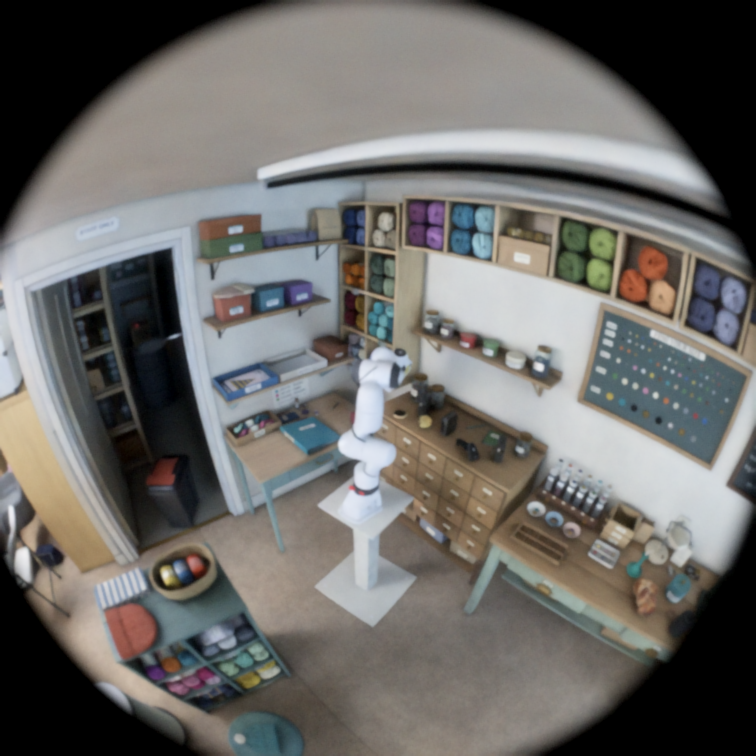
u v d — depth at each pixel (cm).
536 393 182.7
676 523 108.9
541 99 29.2
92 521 177.1
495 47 18.4
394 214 196.8
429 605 200.1
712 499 106.7
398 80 31.0
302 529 256.4
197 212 164.5
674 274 103.8
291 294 206.5
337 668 160.3
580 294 145.7
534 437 191.5
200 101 30.8
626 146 34.1
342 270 241.5
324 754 108.1
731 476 95.7
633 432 141.6
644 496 141.4
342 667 161.1
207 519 256.5
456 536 203.6
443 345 203.5
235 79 26.2
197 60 18.8
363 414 148.5
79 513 174.8
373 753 110.0
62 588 163.1
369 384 147.5
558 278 133.8
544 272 135.3
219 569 118.9
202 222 160.0
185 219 161.7
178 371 485.3
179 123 37.9
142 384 380.1
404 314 219.0
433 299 218.4
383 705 138.7
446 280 205.8
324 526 260.0
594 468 164.3
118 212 133.6
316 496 287.7
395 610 197.6
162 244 159.0
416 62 24.9
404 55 23.2
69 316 195.5
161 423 369.0
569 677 136.7
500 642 170.3
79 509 174.4
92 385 245.7
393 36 19.0
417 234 182.3
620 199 100.8
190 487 258.4
